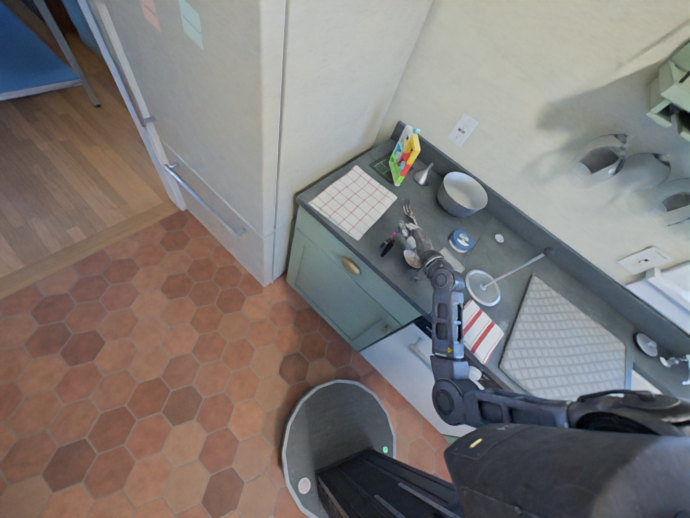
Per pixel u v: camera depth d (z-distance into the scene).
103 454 1.114
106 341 1.314
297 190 1.034
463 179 1.104
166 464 1.147
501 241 1.062
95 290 1.414
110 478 1.084
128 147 1.934
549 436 0.306
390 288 0.907
